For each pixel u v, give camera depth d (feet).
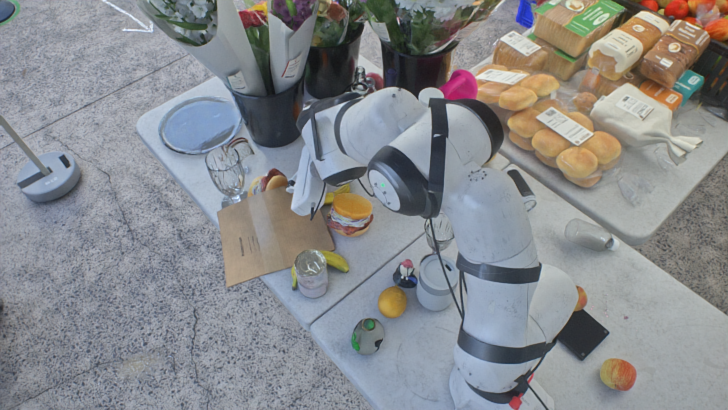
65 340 6.516
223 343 6.467
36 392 6.142
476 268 2.435
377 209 4.664
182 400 6.067
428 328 3.997
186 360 6.346
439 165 2.314
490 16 10.396
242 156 5.057
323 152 3.557
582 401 3.664
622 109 4.736
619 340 3.922
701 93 5.279
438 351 3.889
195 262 7.154
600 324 3.942
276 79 4.569
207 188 4.829
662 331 3.959
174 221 7.562
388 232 4.518
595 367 3.804
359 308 4.102
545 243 4.433
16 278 7.042
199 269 7.089
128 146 8.444
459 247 2.485
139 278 7.019
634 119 4.670
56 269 7.117
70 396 6.110
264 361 6.327
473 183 2.308
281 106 4.629
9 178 8.079
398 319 4.043
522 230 2.347
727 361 3.818
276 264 4.317
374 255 4.384
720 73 5.139
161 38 10.110
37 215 7.656
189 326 6.605
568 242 4.436
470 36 10.025
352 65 5.212
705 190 7.772
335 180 3.601
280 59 4.214
